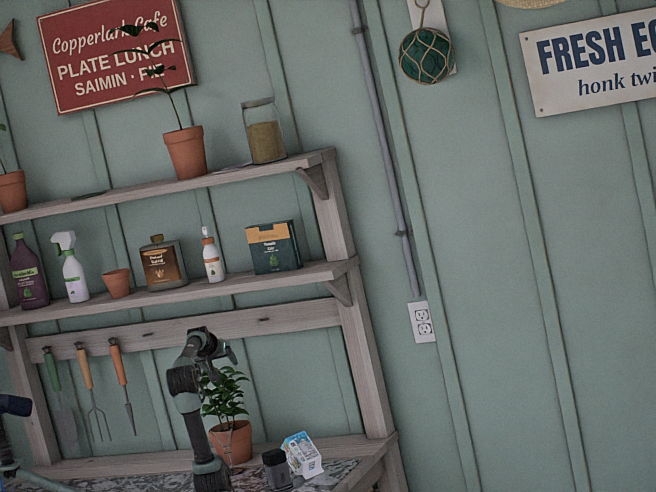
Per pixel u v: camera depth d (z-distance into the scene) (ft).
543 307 11.731
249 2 12.158
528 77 11.294
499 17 11.368
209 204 12.696
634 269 11.407
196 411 9.975
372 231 12.201
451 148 11.770
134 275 13.200
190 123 12.588
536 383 11.943
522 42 11.248
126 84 12.680
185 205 12.831
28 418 13.711
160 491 12.045
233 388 12.324
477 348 12.075
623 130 11.192
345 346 12.531
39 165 13.335
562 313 11.721
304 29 12.024
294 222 12.459
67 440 13.588
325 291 12.450
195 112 12.586
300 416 12.867
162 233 12.986
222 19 12.289
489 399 12.136
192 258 12.925
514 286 11.828
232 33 12.283
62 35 12.821
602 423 11.797
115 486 12.482
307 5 11.966
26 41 13.092
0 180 12.819
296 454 11.526
